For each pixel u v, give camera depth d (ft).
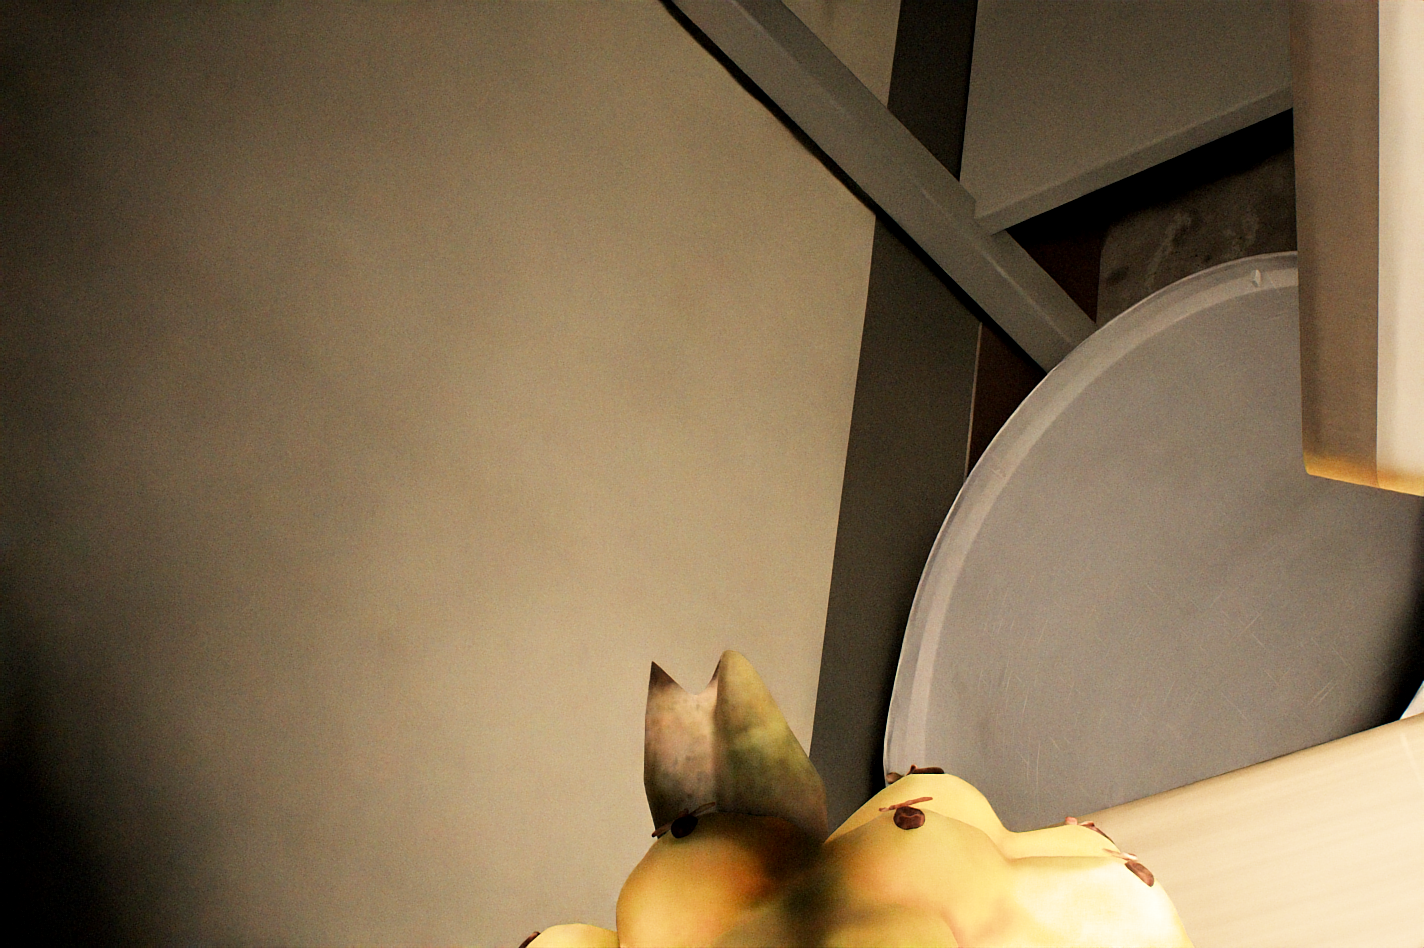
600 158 4.577
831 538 4.784
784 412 4.775
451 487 4.125
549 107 4.512
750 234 4.830
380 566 3.976
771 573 4.638
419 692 3.971
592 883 4.135
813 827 0.795
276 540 3.839
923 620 4.232
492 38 4.449
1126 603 4.419
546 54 4.540
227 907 3.610
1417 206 0.183
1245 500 4.406
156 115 3.865
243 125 3.988
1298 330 4.162
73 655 3.526
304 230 4.028
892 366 5.045
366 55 4.218
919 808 0.733
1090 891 0.730
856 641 4.761
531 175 4.437
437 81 4.325
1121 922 0.728
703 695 0.809
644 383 4.517
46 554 3.534
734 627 4.531
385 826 3.856
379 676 3.920
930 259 5.226
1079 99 5.001
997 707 4.266
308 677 3.820
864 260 5.068
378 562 3.975
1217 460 4.362
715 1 4.653
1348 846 0.896
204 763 3.644
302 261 4.010
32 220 3.650
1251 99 4.722
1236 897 0.915
